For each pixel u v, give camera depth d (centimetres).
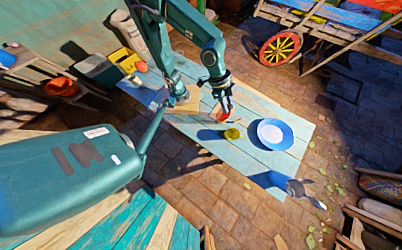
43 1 85.6
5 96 97.9
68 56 115.9
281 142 51.4
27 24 86.5
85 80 133.1
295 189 37.6
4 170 5.2
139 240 57.2
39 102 119.3
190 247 71.6
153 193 95.5
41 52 100.6
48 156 6.4
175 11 16.1
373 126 130.9
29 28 88.3
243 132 53.5
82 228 47.8
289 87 151.4
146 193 90.3
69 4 95.7
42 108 124.5
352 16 90.7
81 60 126.3
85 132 8.6
